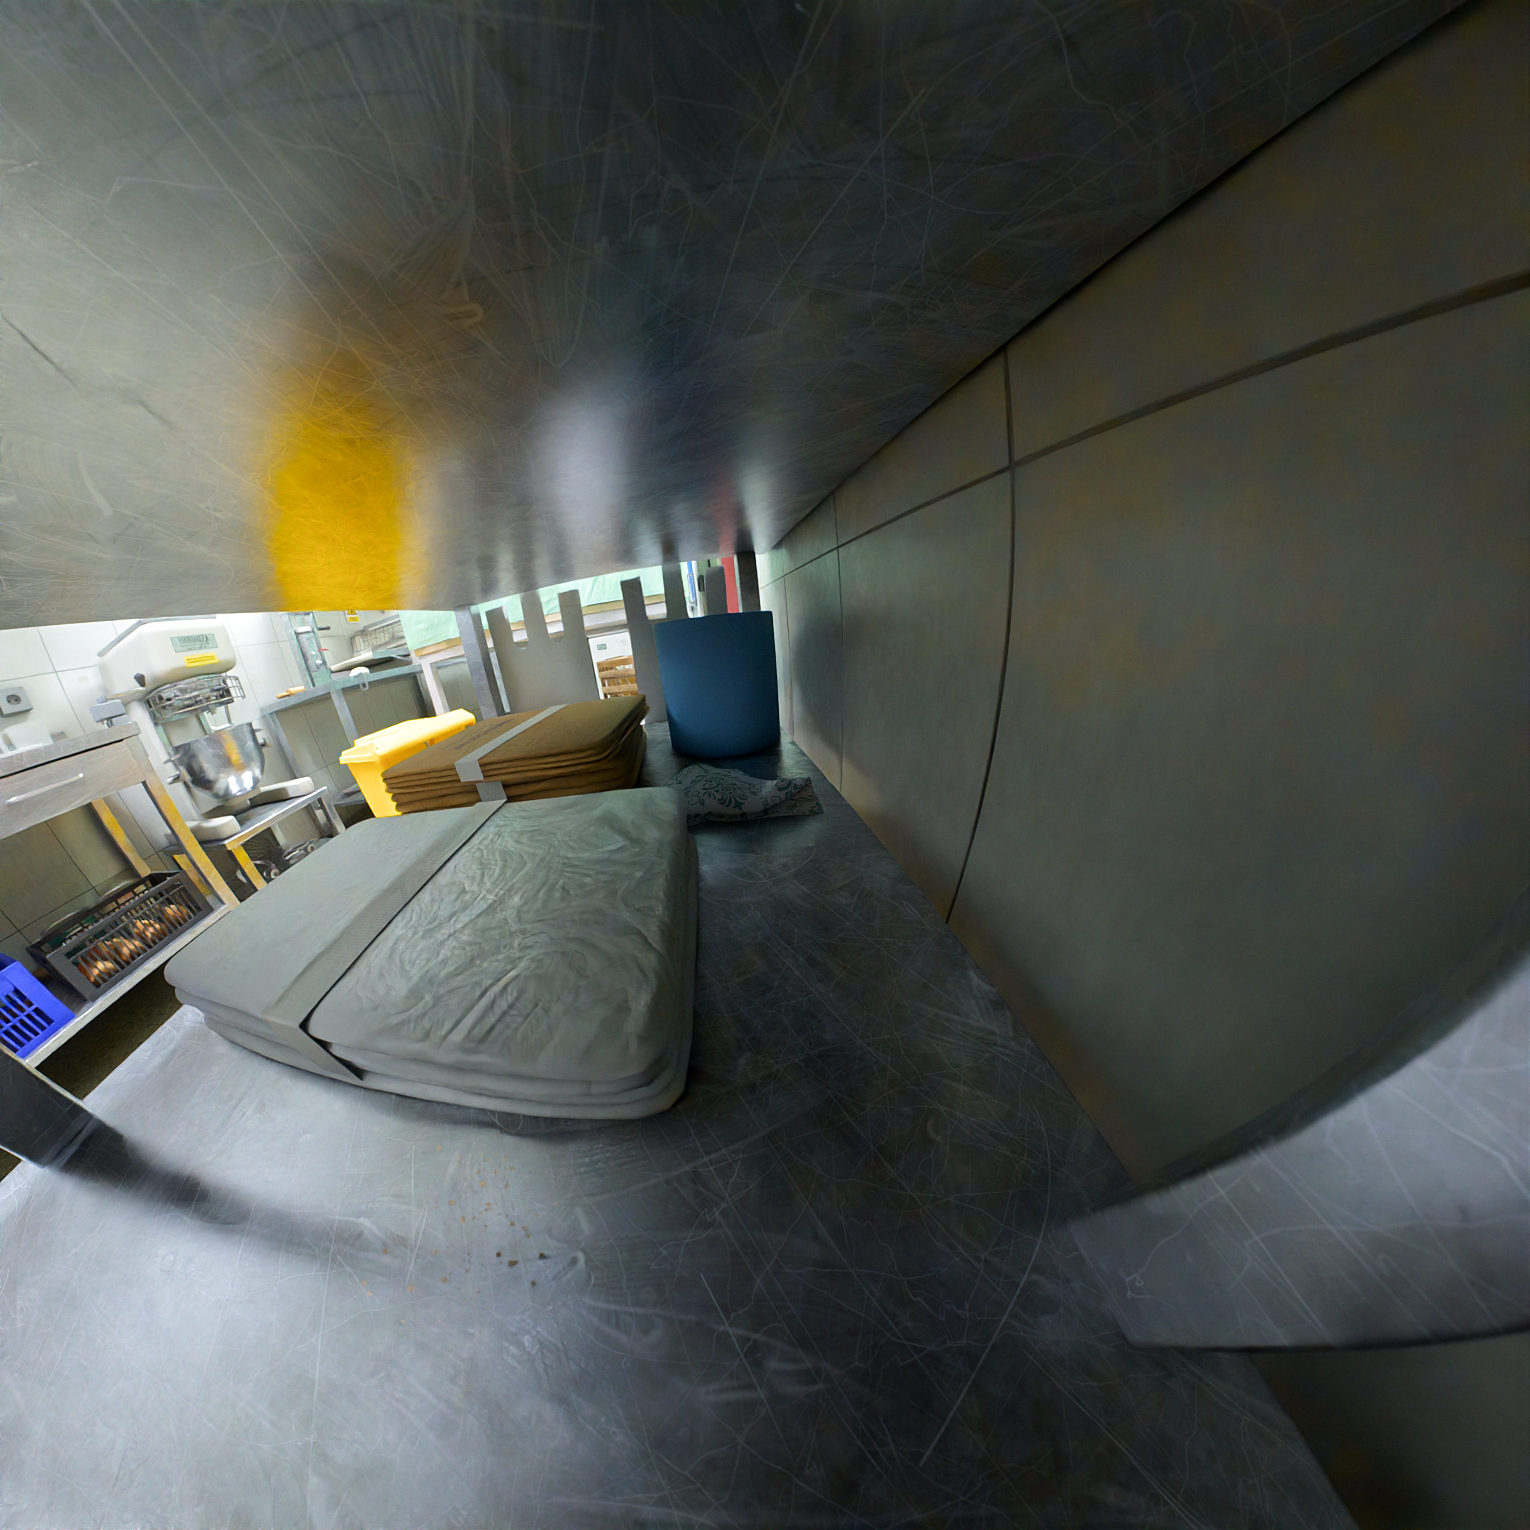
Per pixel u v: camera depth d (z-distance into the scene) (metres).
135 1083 0.089
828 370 0.133
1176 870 0.088
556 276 0.069
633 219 0.055
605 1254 0.078
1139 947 0.101
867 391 0.150
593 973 0.137
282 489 0.121
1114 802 0.115
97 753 0.410
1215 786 0.073
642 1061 0.105
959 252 0.060
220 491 0.097
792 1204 0.090
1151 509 0.076
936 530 0.201
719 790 0.378
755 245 0.066
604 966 0.140
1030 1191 0.073
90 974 0.346
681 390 0.147
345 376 0.078
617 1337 0.056
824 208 0.052
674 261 0.071
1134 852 0.106
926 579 0.226
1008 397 0.114
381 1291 0.056
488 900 0.186
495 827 0.272
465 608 0.625
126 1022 0.460
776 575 0.635
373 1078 0.123
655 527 0.404
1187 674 0.079
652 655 0.754
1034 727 0.158
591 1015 0.119
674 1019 0.135
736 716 0.502
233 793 0.890
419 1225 0.079
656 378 0.134
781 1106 0.125
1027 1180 0.076
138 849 0.695
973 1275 0.058
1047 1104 0.097
